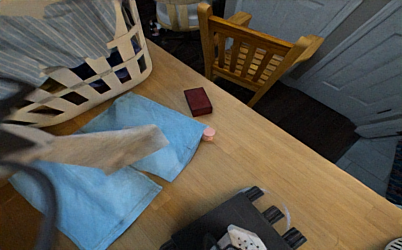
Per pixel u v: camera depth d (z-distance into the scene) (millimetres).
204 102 313
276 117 1445
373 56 959
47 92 245
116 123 332
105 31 212
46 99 255
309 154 319
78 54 220
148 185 284
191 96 318
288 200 281
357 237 258
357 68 1070
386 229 264
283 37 1257
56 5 160
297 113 1469
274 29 1254
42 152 81
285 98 1543
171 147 317
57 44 191
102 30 208
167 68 417
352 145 1336
